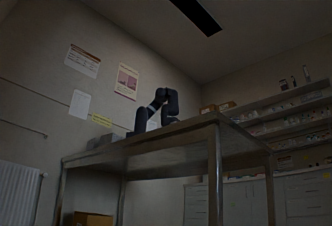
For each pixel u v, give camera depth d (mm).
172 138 903
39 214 1457
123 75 2648
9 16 1653
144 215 2271
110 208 1984
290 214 1839
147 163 1500
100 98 2288
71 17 2230
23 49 1709
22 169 1415
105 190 2010
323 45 2621
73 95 2035
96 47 2424
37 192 1505
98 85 2312
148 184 2460
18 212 1301
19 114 1565
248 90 3338
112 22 2745
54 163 1699
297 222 1760
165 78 3317
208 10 2512
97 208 1878
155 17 2684
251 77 3380
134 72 2818
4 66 1542
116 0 2422
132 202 2209
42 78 1810
